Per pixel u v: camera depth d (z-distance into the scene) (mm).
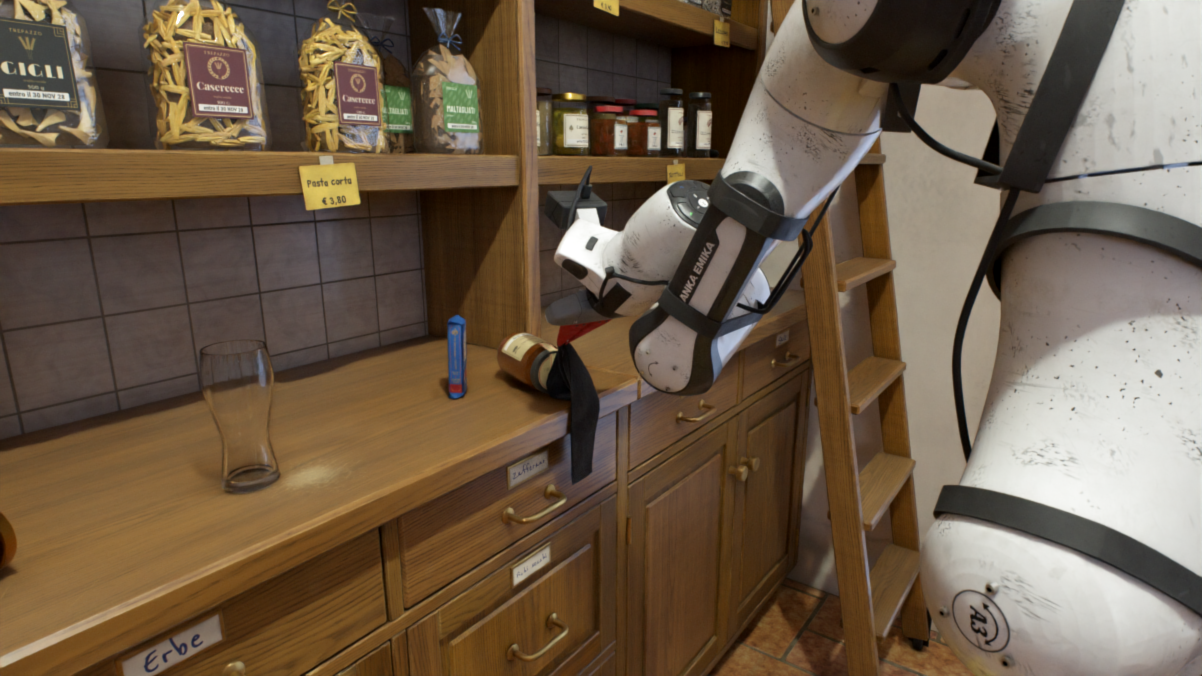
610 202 1775
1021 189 336
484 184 1072
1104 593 281
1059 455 315
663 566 1330
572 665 1112
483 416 924
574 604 1096
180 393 994
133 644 538
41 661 490
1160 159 301
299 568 681
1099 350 318
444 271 1287
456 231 1247
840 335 1329
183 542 616
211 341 1018
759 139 548
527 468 943
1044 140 323
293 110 1068
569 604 1084
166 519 655
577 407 967
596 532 1128
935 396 1758
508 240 1178
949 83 418
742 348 1403
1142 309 309
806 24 413
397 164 938
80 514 662
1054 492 307
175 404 957
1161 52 299
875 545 1928
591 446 1013
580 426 975
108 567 578
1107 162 311
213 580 582
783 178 546
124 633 531
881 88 493
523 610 990
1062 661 286
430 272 1310
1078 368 322
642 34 1698
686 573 1419
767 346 1590
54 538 620
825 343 1343
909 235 1718
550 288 1631
